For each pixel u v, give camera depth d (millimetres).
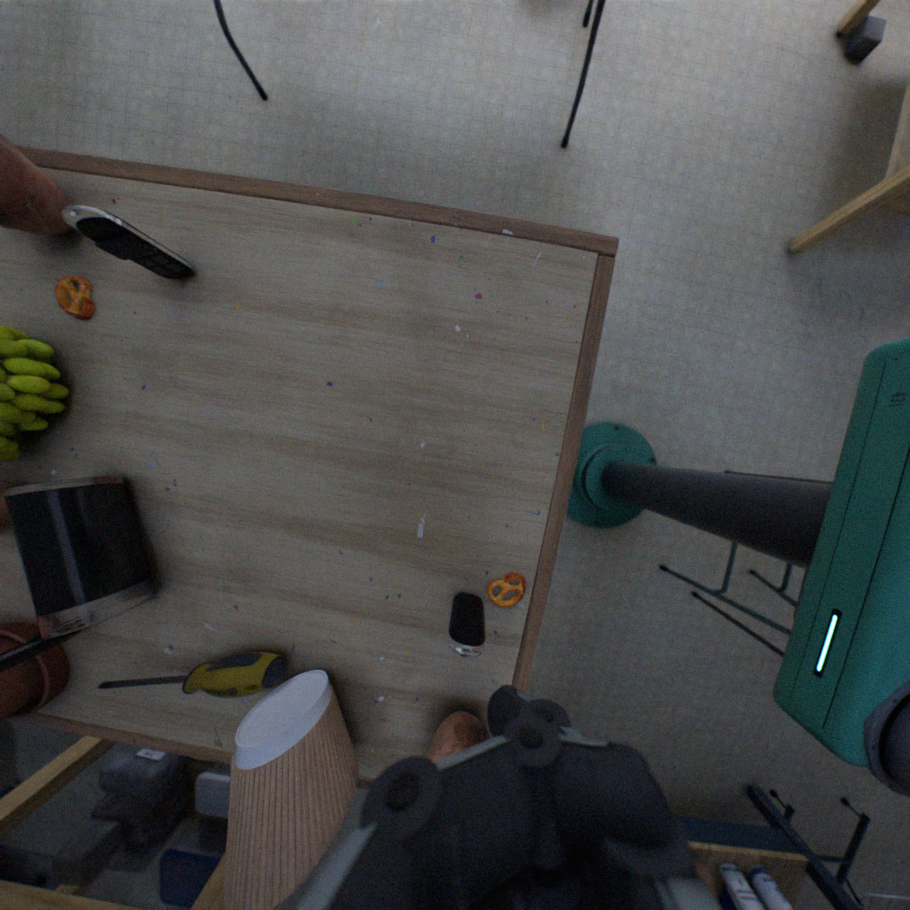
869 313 1013
